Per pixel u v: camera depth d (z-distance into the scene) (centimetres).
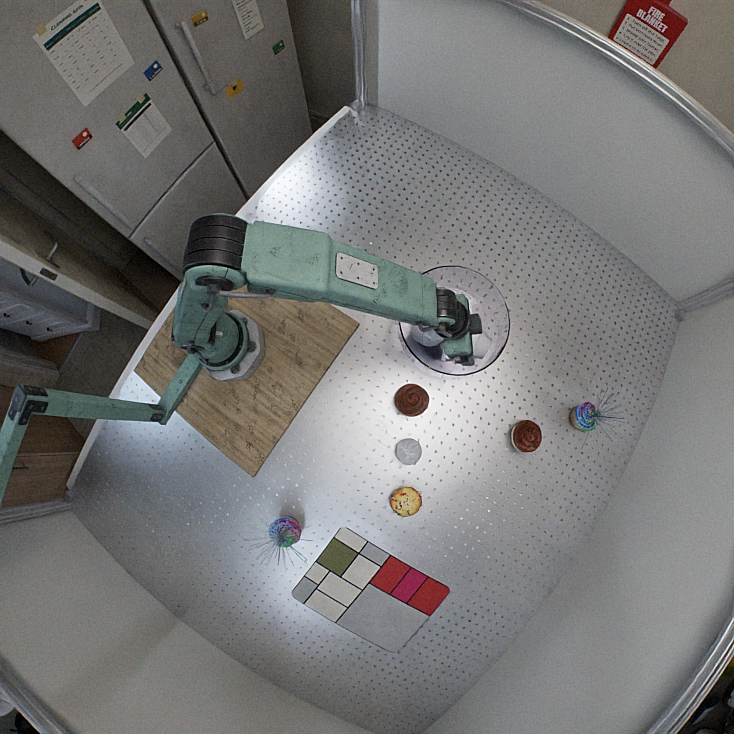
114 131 82.2
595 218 89.8
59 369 176.1
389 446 84.9
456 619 75.6
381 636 74.8
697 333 77.2
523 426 78.3
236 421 83.7
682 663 29.7
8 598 38.5
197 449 84.0
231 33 90.4
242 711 55.7
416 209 95.1
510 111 76.4
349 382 86.8
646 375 86.3
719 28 38.5
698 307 81.0
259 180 171.0
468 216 94.7
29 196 102.4
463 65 70.8
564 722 39.5
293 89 141.5
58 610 47.3
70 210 129.9
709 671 23.2
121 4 51.3
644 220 76.6
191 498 81.6
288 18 103.8
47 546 60.4
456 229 94.0
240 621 75.4
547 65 57.4
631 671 37.4
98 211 96.9
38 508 65.7
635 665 37.7
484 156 97.9
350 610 76.3
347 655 73.8
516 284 91.1
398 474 82.9
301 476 83.0
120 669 46.0
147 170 105.8
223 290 37.5
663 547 52.1
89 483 81.7
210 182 140.8
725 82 50.1
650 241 80.7
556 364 87.2
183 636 69.3
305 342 87.0
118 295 125.5
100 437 84.2
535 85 64.4
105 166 88.1
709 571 37.6
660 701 27.5
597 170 74.8
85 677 37.7
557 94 62.9
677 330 88.4
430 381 86.7
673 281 85.1
